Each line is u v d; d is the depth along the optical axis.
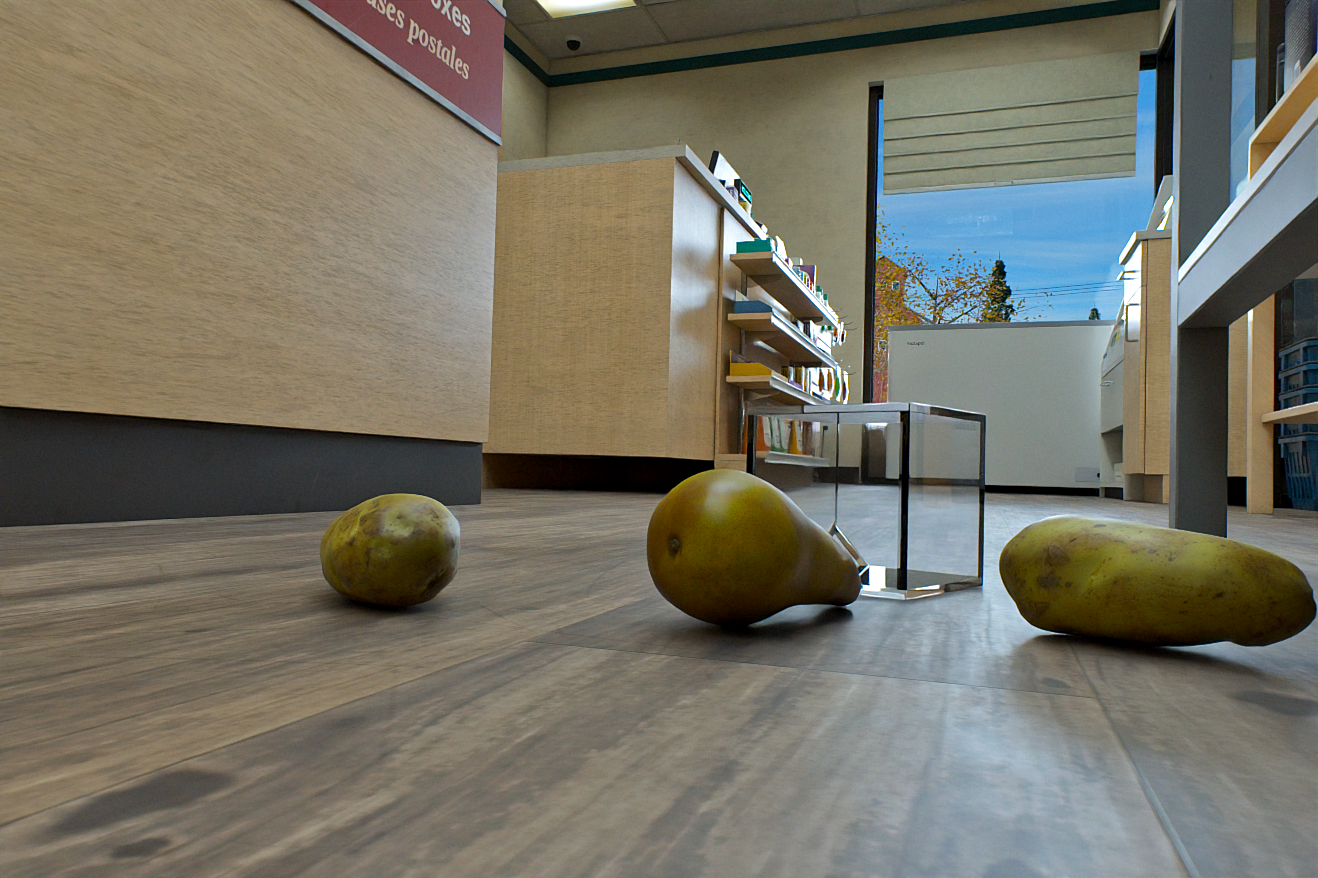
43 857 0.143
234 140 0.992
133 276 0.877
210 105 0.961
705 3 5.534
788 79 5.777
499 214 2.601
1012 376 4.634
